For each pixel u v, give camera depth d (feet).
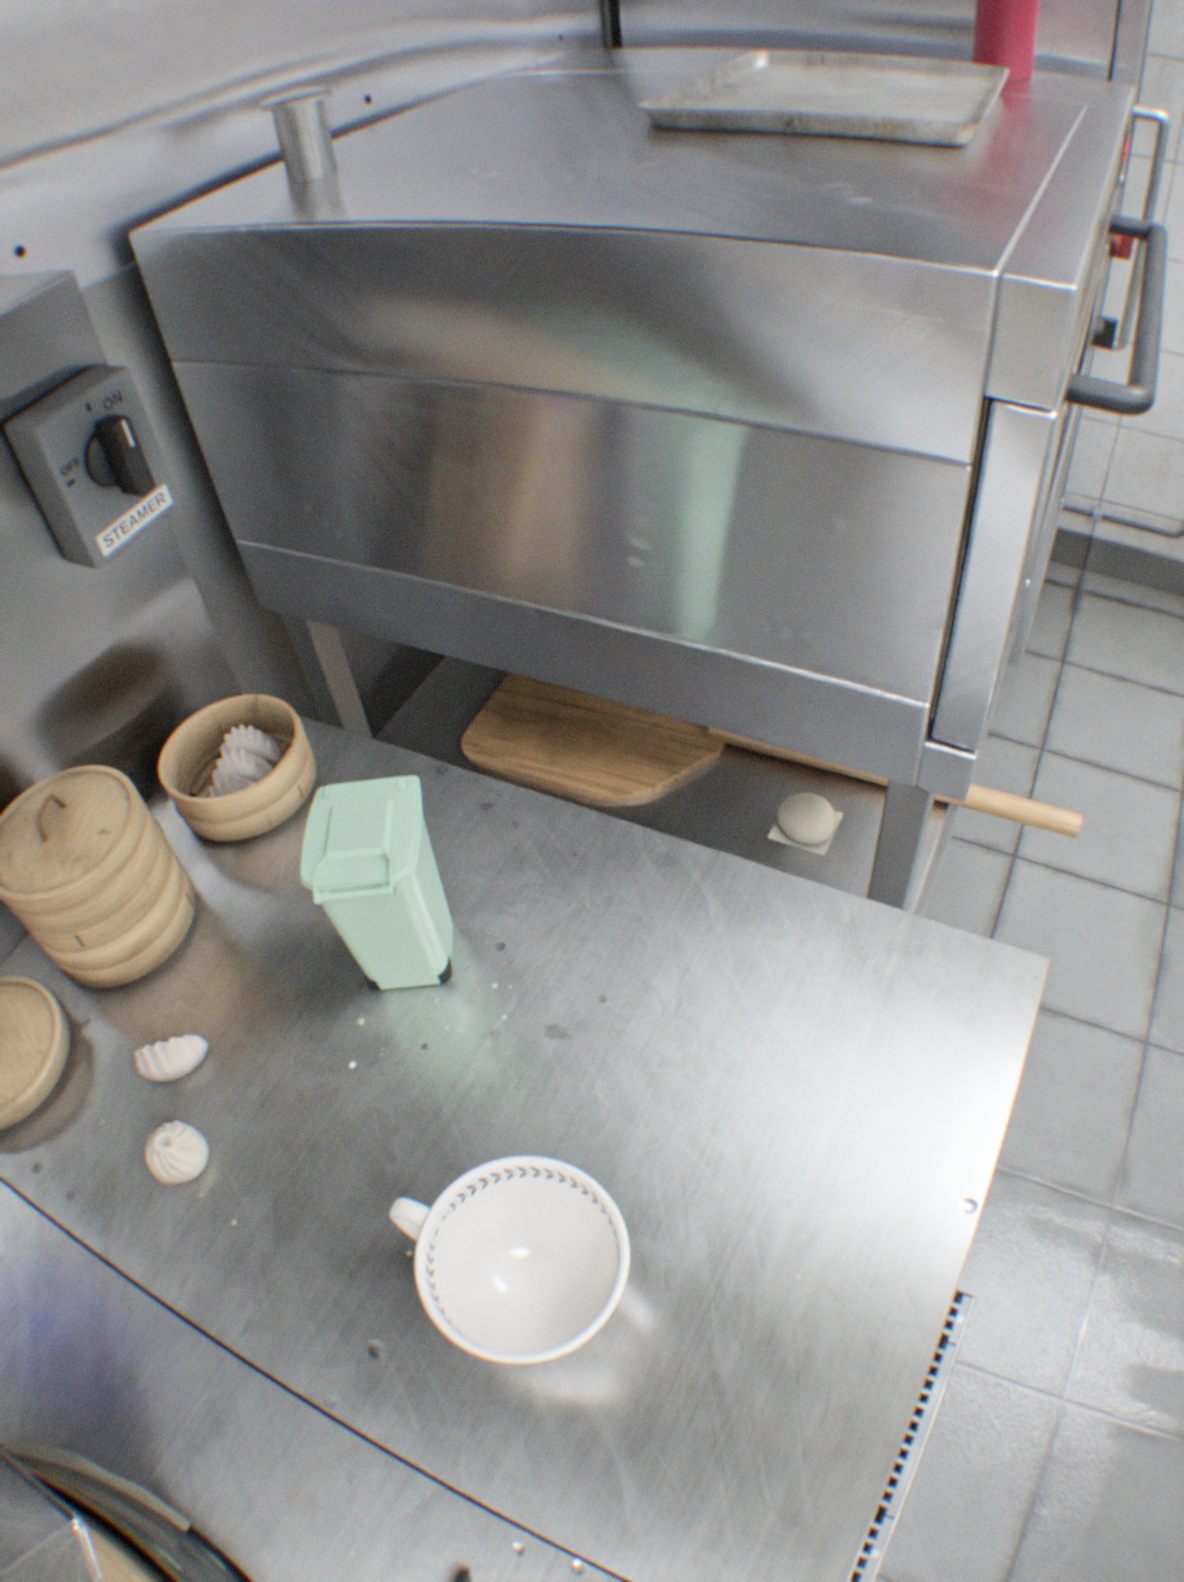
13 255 2.261
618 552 2.594
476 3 3.458
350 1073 2.279
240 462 2.997
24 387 2.112
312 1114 2.213
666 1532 1.589
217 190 2.785
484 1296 1.861
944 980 2.314
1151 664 6.806
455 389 2.426
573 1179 1.821
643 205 2.024
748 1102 2.159
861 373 1.926
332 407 2.654
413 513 2.828
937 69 3.115
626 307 2.051
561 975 2.417
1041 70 3.622
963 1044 2.199
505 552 2.780
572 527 2.601
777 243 1.799
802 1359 1.782
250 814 2.707
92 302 2.547
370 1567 1.568
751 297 1.909
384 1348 1.852
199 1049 2.303
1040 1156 4.562
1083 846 5.781
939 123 2.276
